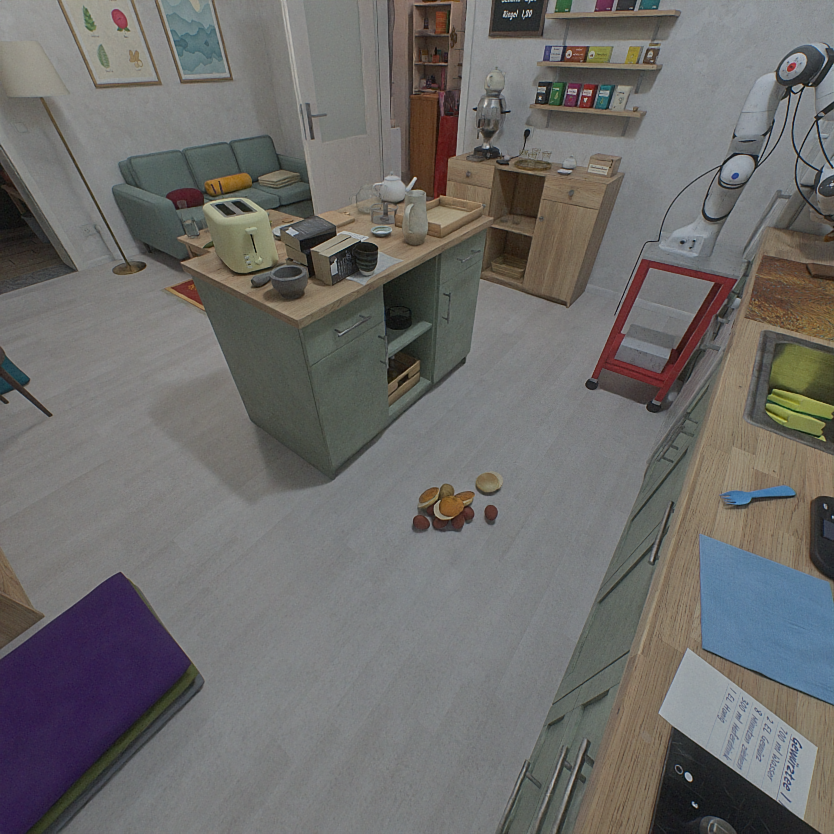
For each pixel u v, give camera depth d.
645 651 0.535
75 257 3.431
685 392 1.733
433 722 1.189
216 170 3.772
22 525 1.663
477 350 2.631
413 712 1.206
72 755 0.990
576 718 0.806
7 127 2.821
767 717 0.483
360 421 1.770
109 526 1.662
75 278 3.391
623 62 2.377
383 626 1.383
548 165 2.786
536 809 0.747
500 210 3.128
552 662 1.306
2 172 3.757
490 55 2.779
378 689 1.248
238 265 1.382
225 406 2.212
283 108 4.202
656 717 0.483
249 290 1.327
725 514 0.692
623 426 2.115
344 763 1.120
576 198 2.578
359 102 3.333
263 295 1.301
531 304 3.100
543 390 2.331
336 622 1.392
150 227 3.310
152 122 3.461
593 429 2.097
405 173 6.189
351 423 1.717
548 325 2.870
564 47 2.423
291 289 1.242
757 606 0.578
